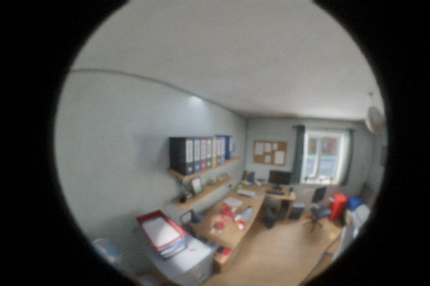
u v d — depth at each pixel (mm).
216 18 215
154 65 504
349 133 998
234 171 2189
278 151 2196
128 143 591
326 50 176
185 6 123
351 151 924
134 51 295
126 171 564
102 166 383
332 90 507
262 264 623
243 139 2533
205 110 1338
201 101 1262
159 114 816
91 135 306
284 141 2122
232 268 637
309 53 283
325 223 881
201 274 328
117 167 499
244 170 2578
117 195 453
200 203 1305
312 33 135
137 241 435
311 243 618
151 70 553
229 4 131
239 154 2364
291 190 1716
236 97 1240
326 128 1413
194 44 386
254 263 683
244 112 2039
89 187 231
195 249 479
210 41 372
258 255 843
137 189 626
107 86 360
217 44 397
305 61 366
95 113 320
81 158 211
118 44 166
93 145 324
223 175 1664
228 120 1864
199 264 356
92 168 298
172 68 592
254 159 2540
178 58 491
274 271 393
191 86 935
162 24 192
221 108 1655
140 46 280
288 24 163
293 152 1996
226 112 1794
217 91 1076
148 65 483
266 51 406
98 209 238
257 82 807
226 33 312
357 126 836
